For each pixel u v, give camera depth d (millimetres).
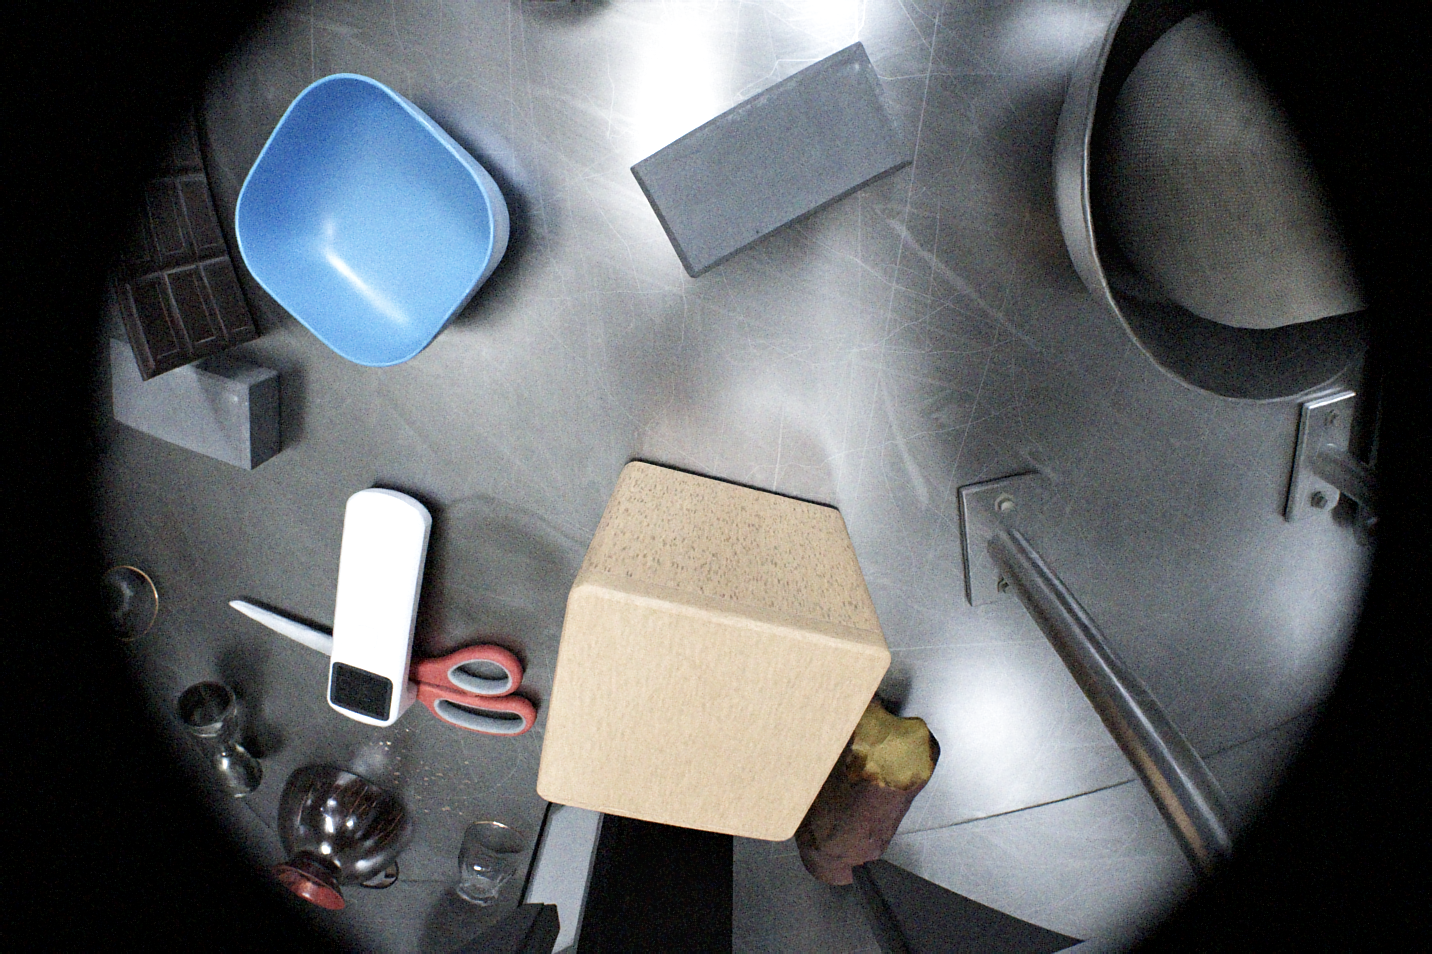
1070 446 287
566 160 234
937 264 251
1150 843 352
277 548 314
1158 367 197
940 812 408
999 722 368
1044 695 359
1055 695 359
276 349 266
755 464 291
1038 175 235
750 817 241
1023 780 395
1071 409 279
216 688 358
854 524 305
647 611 194
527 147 232
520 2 209
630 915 276
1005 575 281
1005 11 209
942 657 343
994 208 241
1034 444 286
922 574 318
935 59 218
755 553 237
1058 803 405
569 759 225
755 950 364
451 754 383
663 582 203
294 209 224
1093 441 286
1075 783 399
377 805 394
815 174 214
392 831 397
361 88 194
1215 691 364
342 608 293
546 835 361
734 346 267
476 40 214
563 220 244
